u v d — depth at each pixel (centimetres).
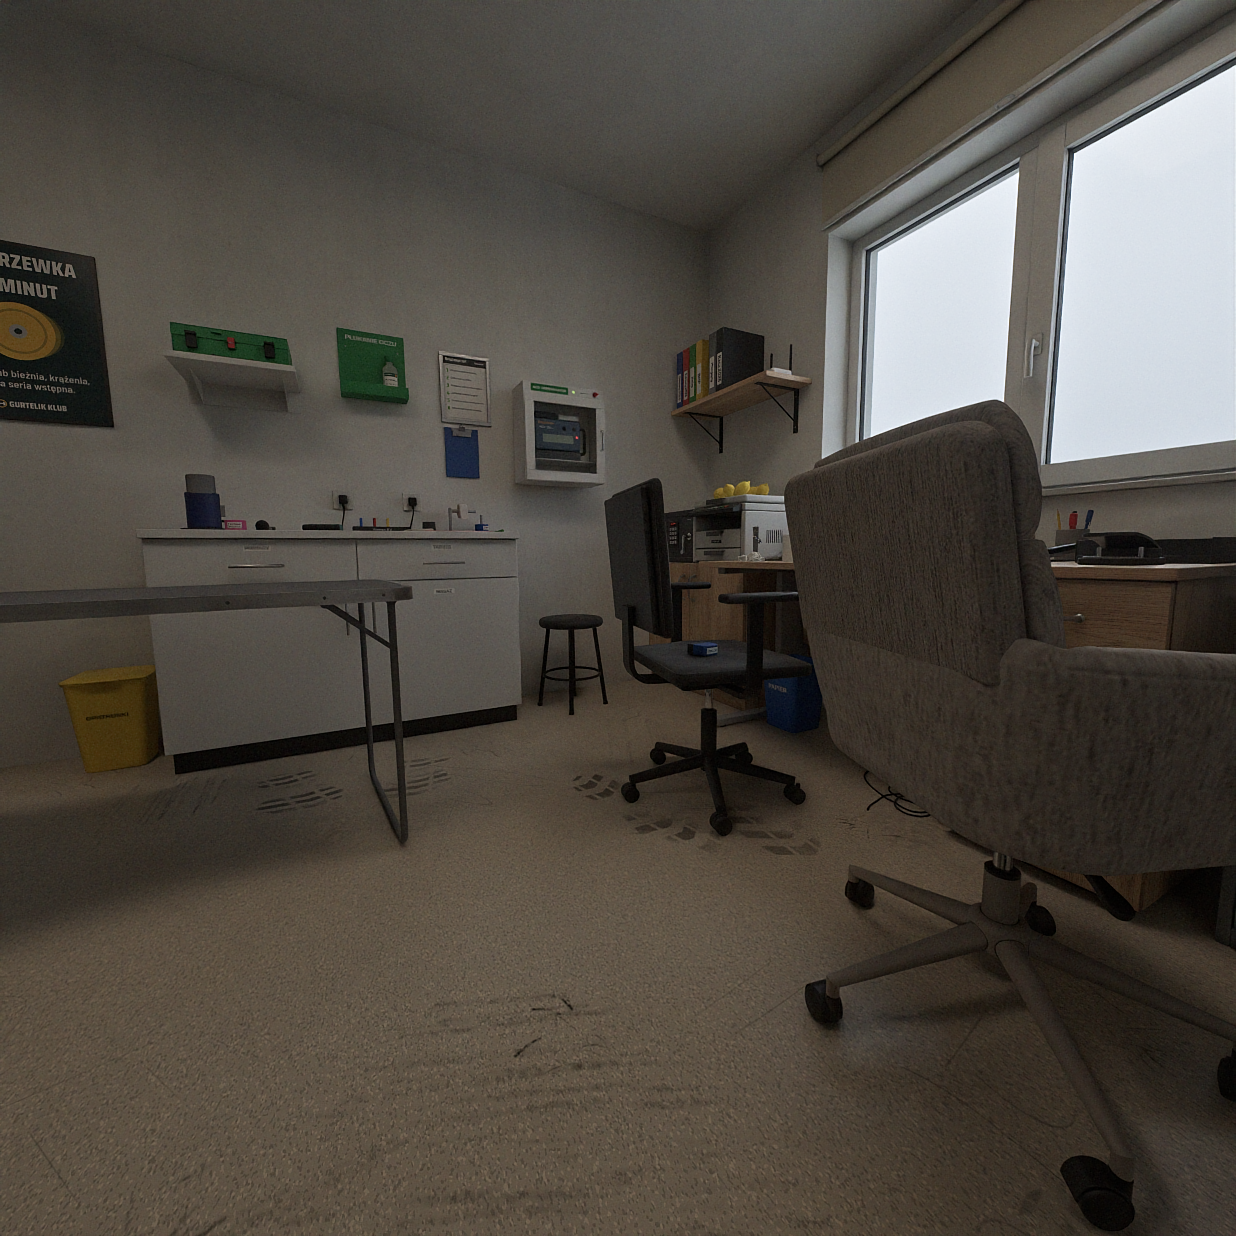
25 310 190.4
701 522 279.7
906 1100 75.1
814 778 181.5
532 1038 85.4
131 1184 66.2
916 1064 80.3
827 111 231.7
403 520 256.2
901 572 68.9
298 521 236.2
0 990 96.3
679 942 106.1
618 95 222.3
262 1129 72.4
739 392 271.4
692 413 309.9
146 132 201.8
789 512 97.9
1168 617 101.9
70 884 127.5
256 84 215.0
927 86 200.9
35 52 186.7
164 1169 67.8
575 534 298.1
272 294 224.3
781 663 152.4
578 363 289.6
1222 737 54.8
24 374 191.8
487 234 261.8
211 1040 85.8
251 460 226.3
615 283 295.2
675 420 321.3
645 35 196.6
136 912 117.1
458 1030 87.0
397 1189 65.3
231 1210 63.4
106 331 201.8
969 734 62.5
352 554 206.2
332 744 214.5
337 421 239.6
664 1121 72.7
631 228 296.6
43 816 161.5
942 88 196.2
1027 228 190.2
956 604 60.2
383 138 237.7
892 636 73.8
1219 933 103.9
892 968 85.4
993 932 85.4
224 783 183.5
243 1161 68.6
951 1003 91.0
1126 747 54.1
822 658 96.3
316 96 220.9
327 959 102.7
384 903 119.1
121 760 196.7
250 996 94.3
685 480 328.6
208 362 193.7
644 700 279.9
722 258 311.6
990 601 56.6
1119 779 55.2
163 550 179.7
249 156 216.6
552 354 282.5
